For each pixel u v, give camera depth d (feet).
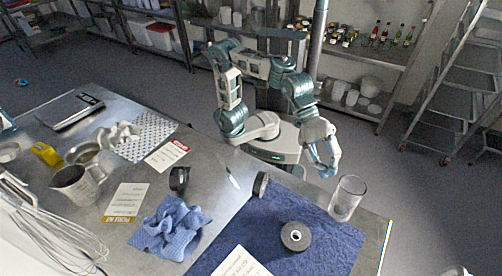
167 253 2.016
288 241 2.053
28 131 3.373
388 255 4.796
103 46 12.968
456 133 6.253
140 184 2.645
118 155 2.980
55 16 17.353
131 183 2.658
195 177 2.698
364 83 7.497
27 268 0.806
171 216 2.331
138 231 2.249
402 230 5.155
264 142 3.576
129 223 2.315
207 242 2.165
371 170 6.351
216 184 2.621
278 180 2.635
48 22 16.403
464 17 5.548
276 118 3.589
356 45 6.608
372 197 5.763
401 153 6.753
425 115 6.289
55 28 13.274
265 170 2.741
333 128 2.097
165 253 2.019
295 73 2.182
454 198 5.673
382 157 6.667
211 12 8.474
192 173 2.741
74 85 10.038
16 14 14.025
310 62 3.027
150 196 2.534
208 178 2.683
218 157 2.882
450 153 6.098
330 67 8.594
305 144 2.096
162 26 10.363
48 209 2.457
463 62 5.113
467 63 5.078
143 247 2.063
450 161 6.492
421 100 6.694
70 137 3.252
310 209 2.355
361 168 6.410
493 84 5.111
